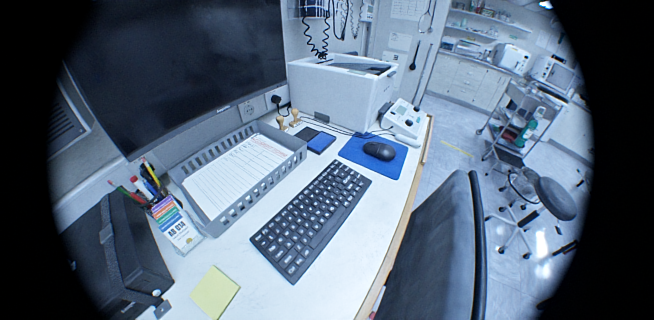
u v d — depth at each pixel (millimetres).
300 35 711
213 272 259
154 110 266
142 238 242
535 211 702
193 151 487
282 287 259
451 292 165
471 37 2319
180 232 282
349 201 387
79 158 231
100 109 179
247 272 275
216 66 340
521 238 855
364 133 625
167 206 294
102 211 231
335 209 368
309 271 283
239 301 234
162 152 401
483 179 1352
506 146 1410
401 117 637
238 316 215
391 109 665
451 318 138
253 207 386
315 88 627
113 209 243
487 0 1779
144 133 263
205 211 348
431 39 1147
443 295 173
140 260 188
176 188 416
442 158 1594
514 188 1003
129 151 246
